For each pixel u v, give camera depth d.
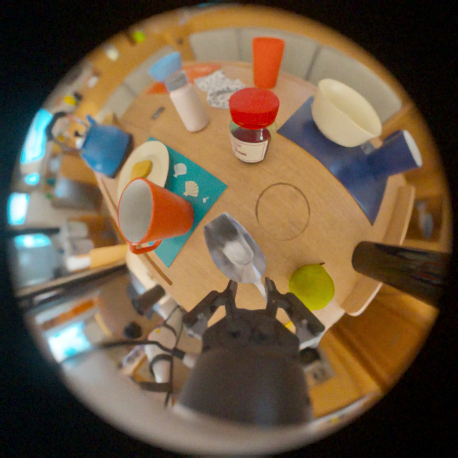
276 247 0.161
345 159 0.122
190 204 0.169
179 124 0.177
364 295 0.106
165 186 0.182
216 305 0.117
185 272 0.190
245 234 0.128
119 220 0.096
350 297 0.131
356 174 0.119
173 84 0.070
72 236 0.576
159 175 0.176
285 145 0.146
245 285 0.172
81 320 1.189
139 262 1.164
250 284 0.171
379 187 0.106
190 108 0.115
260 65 0.084
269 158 0.153
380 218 0.114
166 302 0.403
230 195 0.168
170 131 0.181
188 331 0.074
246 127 0.086
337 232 0.140
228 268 0.149
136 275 1.199
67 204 0.697
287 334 0.056
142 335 1.370
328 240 0.144
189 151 0.176
